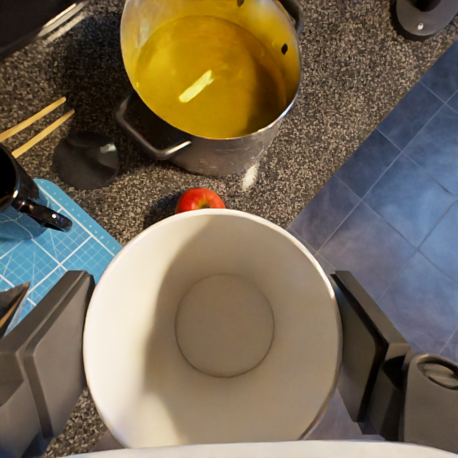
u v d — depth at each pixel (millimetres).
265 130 355
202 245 130
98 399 93
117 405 99
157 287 139
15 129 400
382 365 78
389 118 1578
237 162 402
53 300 86
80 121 418
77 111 420
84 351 95
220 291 179
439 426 60
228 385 160
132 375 116
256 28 413
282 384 128
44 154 404
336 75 490
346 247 1426
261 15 396
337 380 94
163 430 106
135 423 100
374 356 78
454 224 1527
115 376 106
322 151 464
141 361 127
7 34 415
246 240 121
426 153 1574
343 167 1494
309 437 1260
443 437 58
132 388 112
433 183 1550
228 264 161
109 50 441
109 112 426
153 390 123
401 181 1527
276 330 170
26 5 424
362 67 499
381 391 79
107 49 441
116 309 111
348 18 509
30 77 418
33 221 339
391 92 499
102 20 446
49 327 78
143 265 116
